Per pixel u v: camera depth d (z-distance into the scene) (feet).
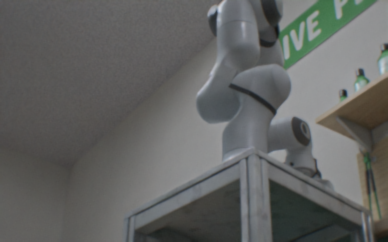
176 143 12.694
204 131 12.008
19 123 15.173
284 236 5.568
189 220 5.355
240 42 6.021
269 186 4.658
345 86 9.332
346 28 9.731
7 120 15.084
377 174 8.234
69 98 14.412
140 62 13.441
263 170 4.554
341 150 8.973
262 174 4.538
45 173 16.260
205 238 5.612
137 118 14.449
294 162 7.128
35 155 16.241
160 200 5.109
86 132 15.436
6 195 15.418
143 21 12.502
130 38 12.878
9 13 12.365
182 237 5.547
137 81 13.926
